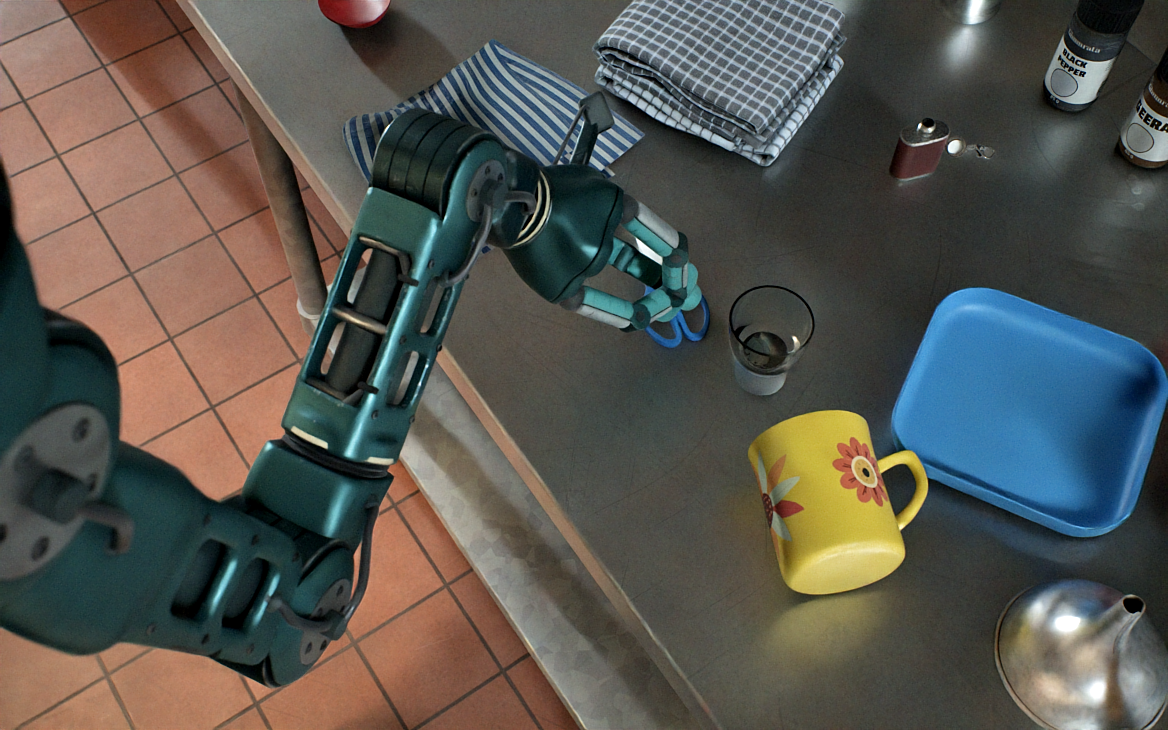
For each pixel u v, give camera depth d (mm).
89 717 1787
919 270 1064
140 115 2351
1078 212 1094
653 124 1146
